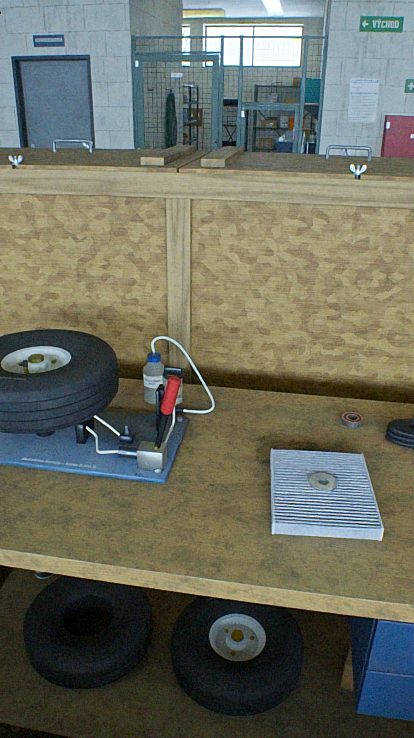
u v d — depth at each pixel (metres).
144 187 1.594
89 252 1.729
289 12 10.714
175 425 1.367
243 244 1.639
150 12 6.423
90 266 1.748
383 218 1.542
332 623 1.662
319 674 1.509
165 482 1.183
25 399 1.097
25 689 1.455
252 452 1.288
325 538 1.036
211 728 1.371
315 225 1.582
